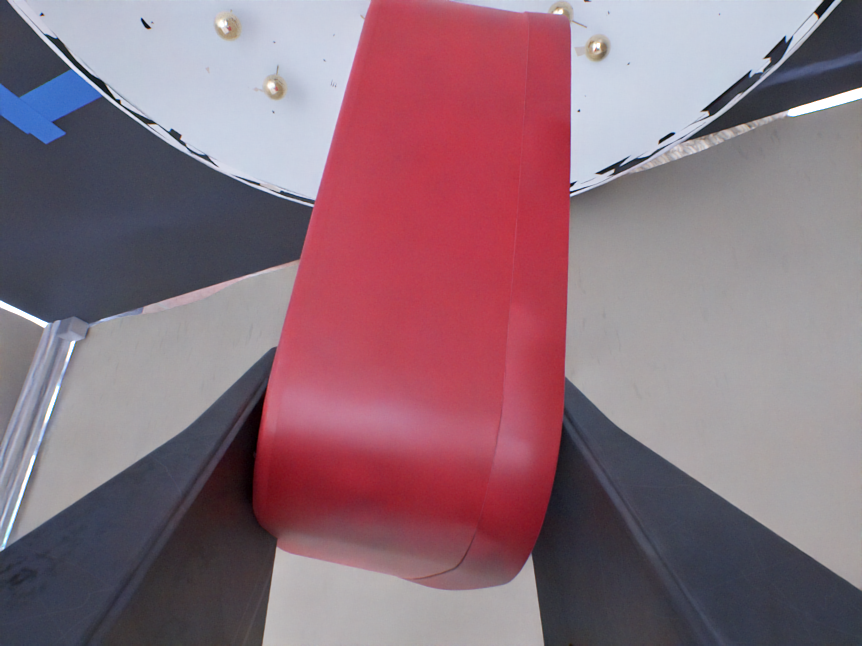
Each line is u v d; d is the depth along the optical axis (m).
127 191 0.398
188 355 0.496
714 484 0.277
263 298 0.472
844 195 0.306
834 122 0.328
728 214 0.335
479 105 0.094
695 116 0.269
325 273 0.078
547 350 0.075
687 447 0.289
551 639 0.082
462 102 0.094
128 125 0.347
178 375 0.490
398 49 0.098
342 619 0.326
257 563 0.081
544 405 0.072
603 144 0.293
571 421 0.075
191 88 0.270
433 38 0.101
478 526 0.073
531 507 0.072
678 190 0.359
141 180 0.388
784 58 0.239
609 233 0.361
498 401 0.073
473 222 0.084
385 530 0.076
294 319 0.075
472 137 0.091
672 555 0.052
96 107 0.335
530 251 0.082
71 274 0.489
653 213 0.361
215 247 0.455
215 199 0.405
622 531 0.057
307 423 0.071
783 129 0.338
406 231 0.082
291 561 0.355
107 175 0.384
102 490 0.059
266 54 0.272
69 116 0.341
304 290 0.076
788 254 0.306
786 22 0.230
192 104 0.274
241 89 0.279
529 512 0.072
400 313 0.076
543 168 0.089
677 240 0.345
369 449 0.071
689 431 0.293
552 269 0.081
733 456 0.279
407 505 0.073
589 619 0.067
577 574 0.071
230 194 0.400
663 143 0.281
